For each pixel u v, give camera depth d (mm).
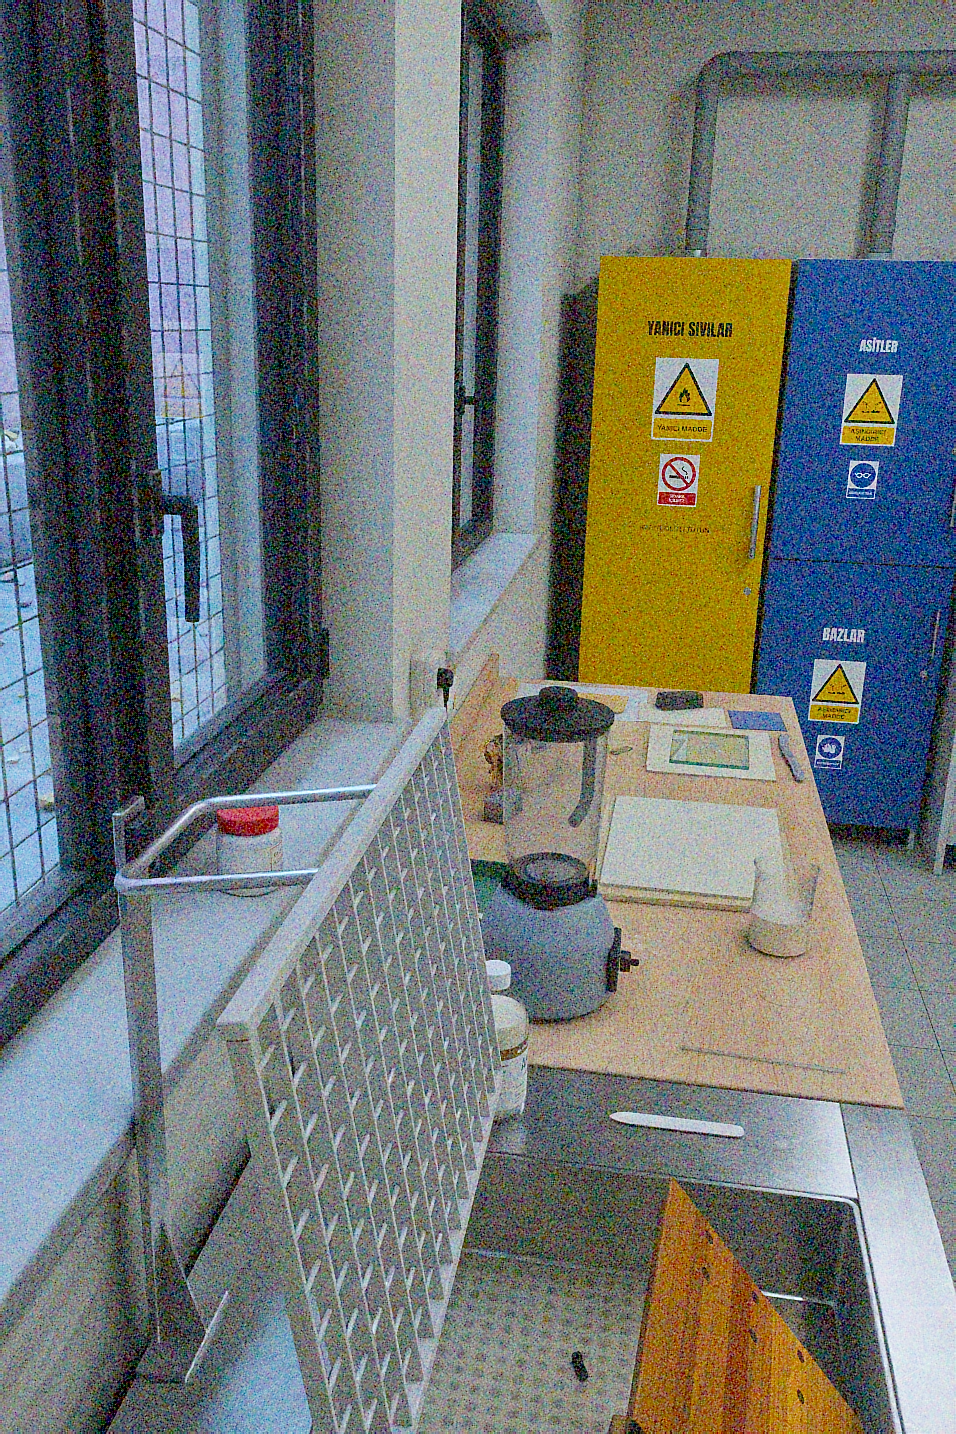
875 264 3779
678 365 3962
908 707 4175
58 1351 953
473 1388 1184
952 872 4169
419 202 1895
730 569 4132
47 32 1059
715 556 4128
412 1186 936
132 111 1145
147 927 965
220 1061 1277
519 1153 1320
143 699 1280
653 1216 1306
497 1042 1251
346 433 1852
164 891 842
